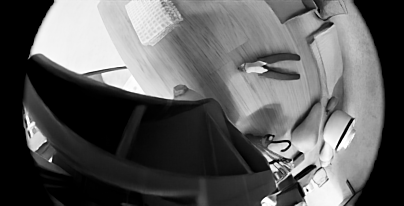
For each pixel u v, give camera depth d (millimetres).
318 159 231
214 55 136
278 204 133
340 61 77
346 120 81
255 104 159
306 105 150
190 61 142
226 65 140
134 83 1091
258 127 175
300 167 239
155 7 89
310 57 114
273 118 166
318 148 201
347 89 95
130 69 149
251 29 116
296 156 206
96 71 372
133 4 84
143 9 89
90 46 217
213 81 150
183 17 116
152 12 92
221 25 119
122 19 111
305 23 89
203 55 137
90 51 237
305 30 96
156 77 153
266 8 97
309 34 96
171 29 122
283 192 166
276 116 164
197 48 134
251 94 153
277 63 131
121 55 139
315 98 142
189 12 113
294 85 140
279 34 112
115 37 125
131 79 1071
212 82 151
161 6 89
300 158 200
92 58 280
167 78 153
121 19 111
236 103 161
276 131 177
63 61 109
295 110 157
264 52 127
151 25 101
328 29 63
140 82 157
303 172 241
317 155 218
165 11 93
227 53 134
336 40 63
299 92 143
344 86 106
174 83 155
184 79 152
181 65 144
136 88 1114
